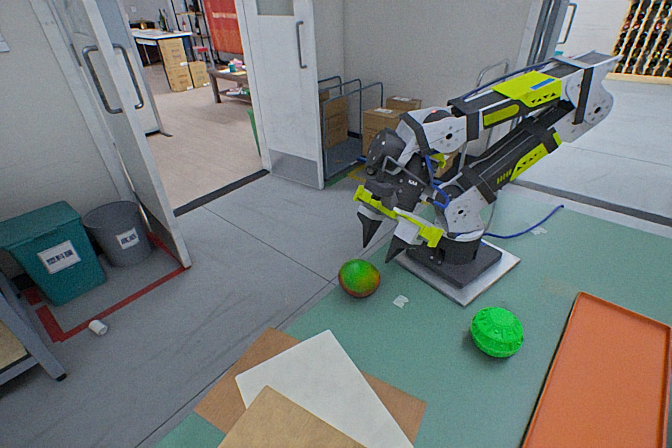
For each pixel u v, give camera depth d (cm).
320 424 46.7
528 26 211.5
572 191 250.1
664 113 379.4
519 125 61.6
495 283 67.8
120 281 187.4
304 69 217.9
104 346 153.4
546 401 48.4
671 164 279.7
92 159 188.3
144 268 195.5
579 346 55.3
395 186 58.2
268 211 241.1
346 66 312.2
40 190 175.8
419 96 279.1
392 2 259.7
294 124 245.6
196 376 139.9
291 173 272.7
